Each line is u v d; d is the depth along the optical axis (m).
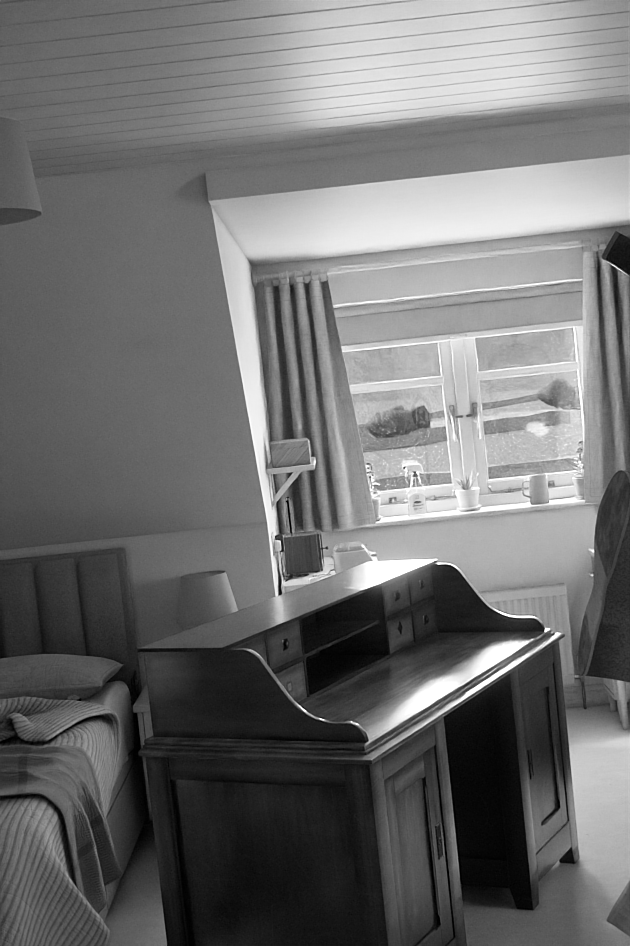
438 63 3.202
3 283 4.546
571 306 6.848
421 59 3.140
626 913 1.477
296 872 3.671
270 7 2.567
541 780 4.611
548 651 4.704
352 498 6.729
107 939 3.788
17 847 3.663
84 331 4.751
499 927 4.339
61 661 5.297
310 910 3.664
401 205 4.912
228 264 4.920
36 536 5.671
